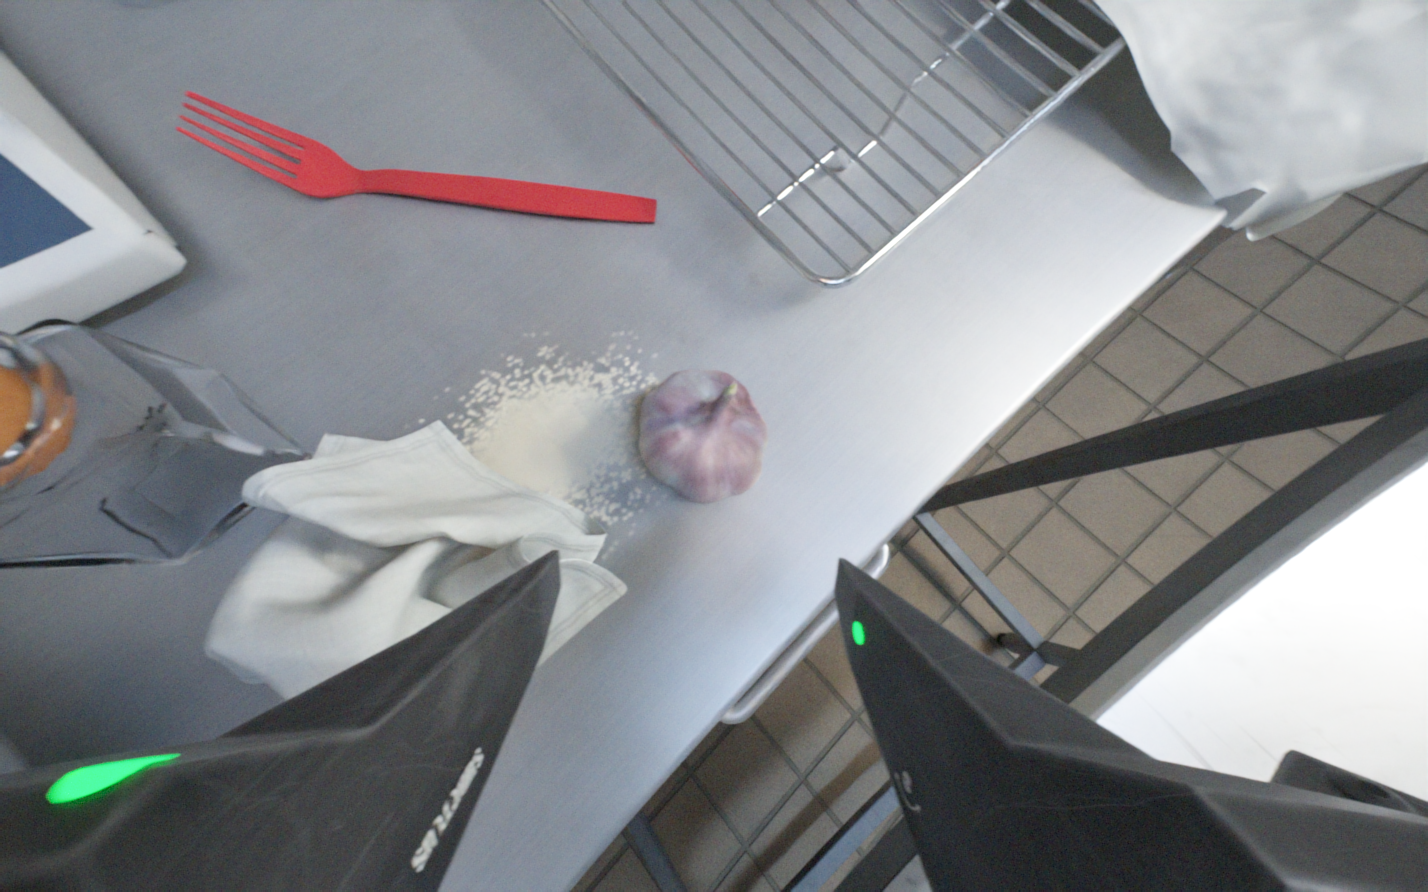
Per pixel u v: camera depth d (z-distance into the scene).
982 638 1.062
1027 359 0.245
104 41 0.289
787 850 0.988
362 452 0.212
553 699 0.216
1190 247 0.257
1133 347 1.195
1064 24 0.251
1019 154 0.270
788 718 1.034
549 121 0.280
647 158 0.274
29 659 0.225
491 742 0.095
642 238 0.264
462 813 0.089
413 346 0.253
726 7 0.294
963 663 0.083
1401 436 0.261
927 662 0.083
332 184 0.268
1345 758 0.214
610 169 0.273
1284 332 1.195
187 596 0.229
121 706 0.220
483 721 0.092
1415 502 0.233
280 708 0.070
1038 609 1.073
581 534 0.222
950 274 0.256
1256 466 1.132
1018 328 0.249
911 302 0.253
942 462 0.235
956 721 0.077
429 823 0.081
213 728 0.217
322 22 0.293
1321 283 1.217
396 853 0.074
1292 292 1.215
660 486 0.235
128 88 0.284
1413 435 0.258
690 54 0.288
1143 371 1.182
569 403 0.244
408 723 0.073
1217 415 0.401
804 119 0.278
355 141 0.278
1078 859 0.059
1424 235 1.234
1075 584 1.083
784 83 0.283
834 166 0.271
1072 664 0.253
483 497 0.221
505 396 0.245
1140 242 0.257
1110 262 0.255
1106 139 0.270
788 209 0.234
